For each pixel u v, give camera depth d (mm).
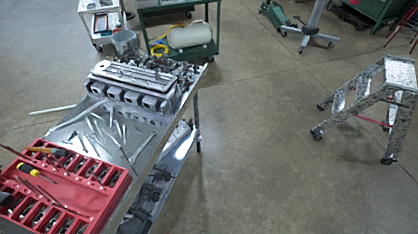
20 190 880
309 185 1839
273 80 2727
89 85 1239
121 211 847
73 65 3005
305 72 2818
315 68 2869
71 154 1009
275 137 2165
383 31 3449
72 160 975
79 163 981
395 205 1721
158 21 3800
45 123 2335
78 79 2806
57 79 2814
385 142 2104
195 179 1892
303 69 2859
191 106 2461
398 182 1843
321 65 2908
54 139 1093
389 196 1768
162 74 1201
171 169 1630
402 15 3257
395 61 1701
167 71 1380
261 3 4206
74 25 3758
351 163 1965
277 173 1915
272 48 3192
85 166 949
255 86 2660
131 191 882
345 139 2135
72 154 1023
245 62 2981
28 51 3253
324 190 1809
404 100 1530
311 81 2702
